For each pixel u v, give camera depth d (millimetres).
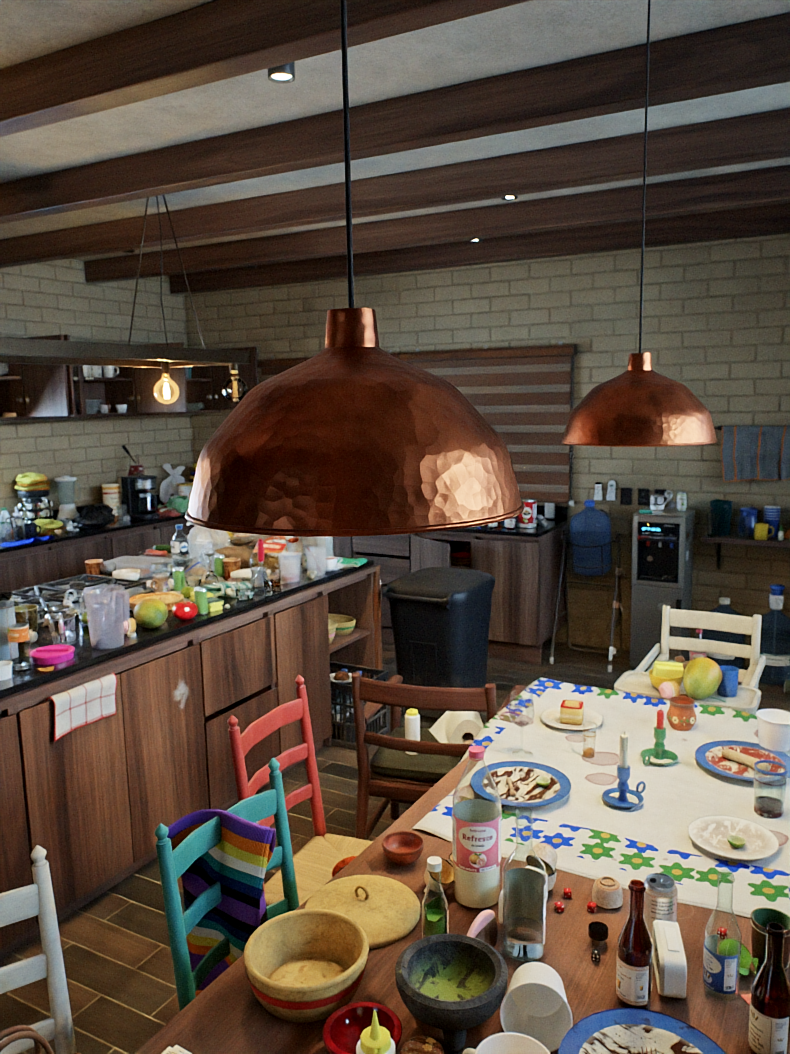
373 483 767
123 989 2630
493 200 4713
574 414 2067
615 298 5640
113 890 3164
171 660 3307
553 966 1572
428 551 5780
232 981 1548
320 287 6749
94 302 6583
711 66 2540
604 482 5857
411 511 772
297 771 4143
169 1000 2579
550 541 5710
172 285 7255
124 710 3107
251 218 4542
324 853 2557
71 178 3894
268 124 3333
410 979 1429
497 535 5636
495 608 5723
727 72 2522
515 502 874
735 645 3326
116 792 3097
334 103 3110
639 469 5725
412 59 2717
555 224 4663
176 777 3372
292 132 3284
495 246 5798
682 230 5200
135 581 4044
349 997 1464
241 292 7141
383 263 6236
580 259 5713
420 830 2073
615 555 5895
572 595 6092
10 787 2700
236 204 4577
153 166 3647
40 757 2794
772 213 4947
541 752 2508
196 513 856
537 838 2023
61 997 1652
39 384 5568
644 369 2042
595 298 5702
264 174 3469
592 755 2481
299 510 769
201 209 4698
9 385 5747
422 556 5853
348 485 766
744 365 5312
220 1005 1487
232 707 4067
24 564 5443
